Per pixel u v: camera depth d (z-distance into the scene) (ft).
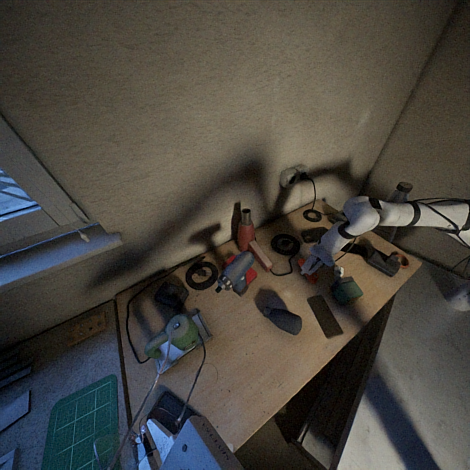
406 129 3.452
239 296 2.191
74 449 1.334
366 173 4.259
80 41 0.959
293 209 3.398
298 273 2.402
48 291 1.746
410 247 4.230
